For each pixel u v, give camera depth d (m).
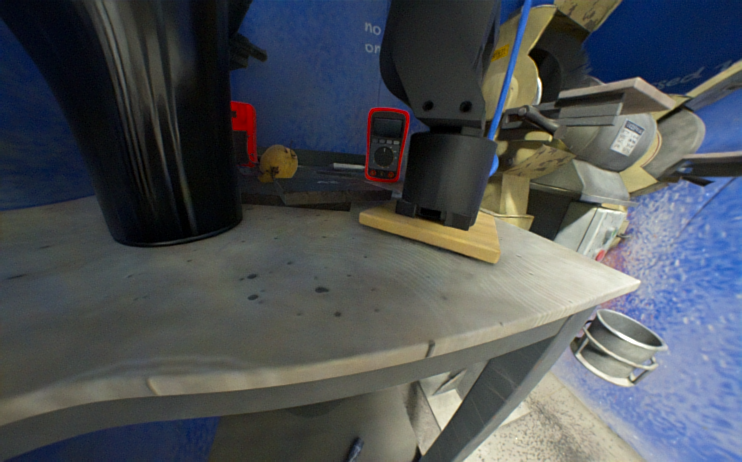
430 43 0.093
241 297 0.067
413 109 0.107
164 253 0.085
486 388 0.174
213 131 0.090
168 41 0.063
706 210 0.465
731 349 0.444
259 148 0.562
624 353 0.316
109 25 0.053
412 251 0.116
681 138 0.383
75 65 0.054
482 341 0.065
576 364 0.766
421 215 0.137
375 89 0.597
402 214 0.145
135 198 0.074
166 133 0.073
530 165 0.303
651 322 0.554
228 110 0.099
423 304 0.074
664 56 0.522
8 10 0.050
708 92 0.355
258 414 0.370
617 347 0.324
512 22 0.283
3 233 0.082
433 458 0.247
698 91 0.355
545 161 0.293
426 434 0.634
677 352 0.504
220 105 0.091
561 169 0.382
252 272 0.081
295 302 0.068
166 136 0.073
